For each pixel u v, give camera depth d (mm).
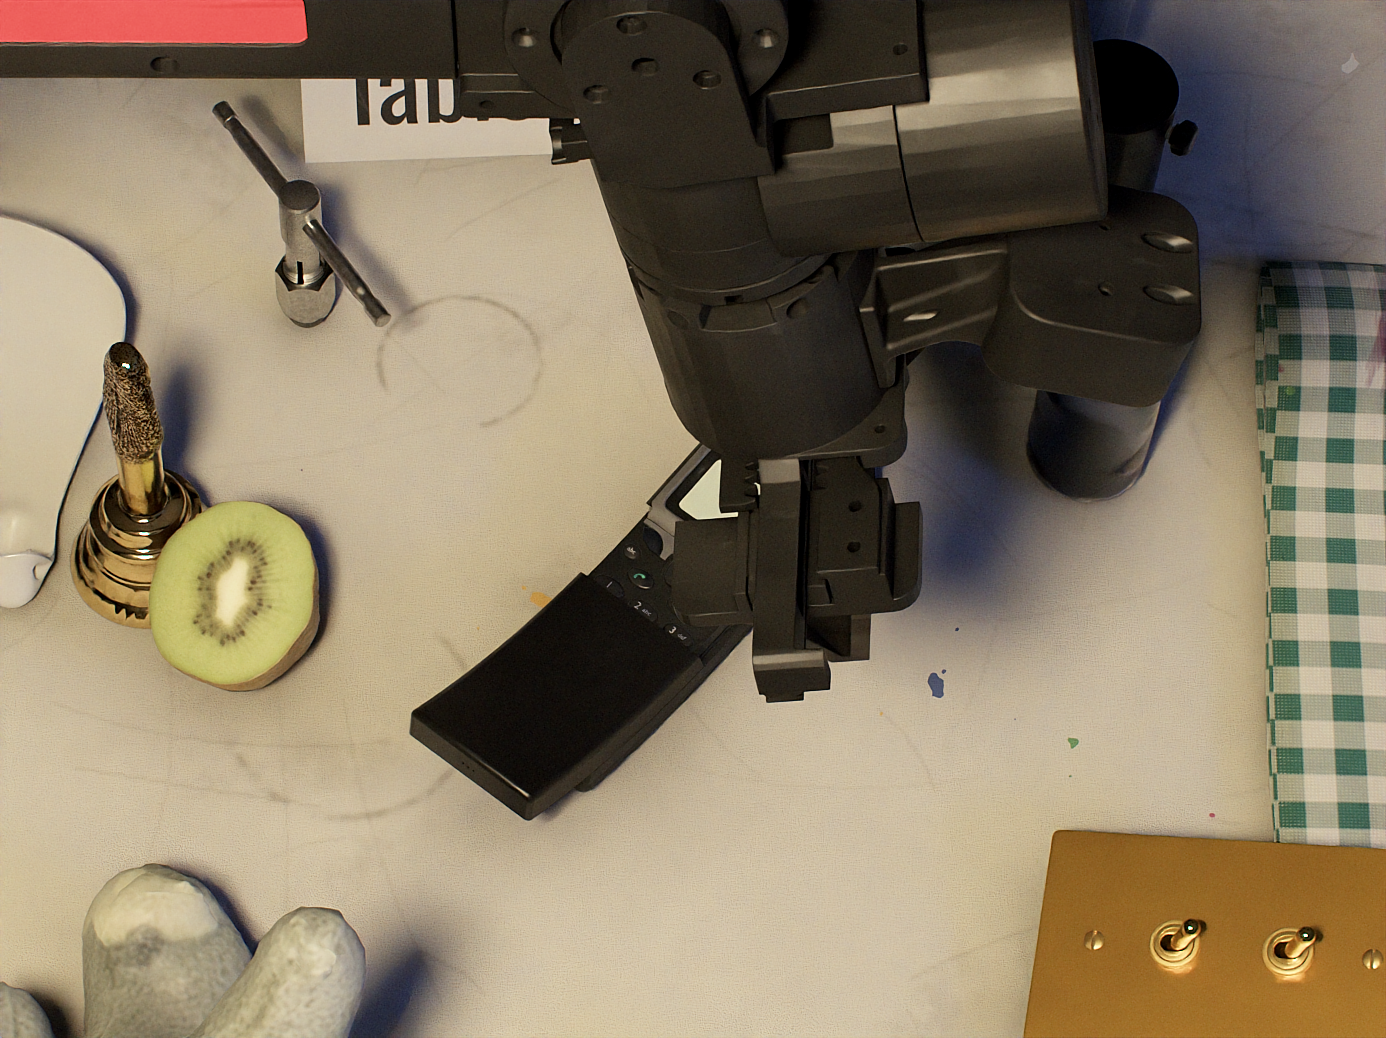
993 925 1193
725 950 1184
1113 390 919
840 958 1184
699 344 908
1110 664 1245
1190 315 912
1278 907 1160
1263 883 1165
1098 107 894
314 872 1192
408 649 1236
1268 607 1250
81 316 1272
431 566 1253
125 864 1191
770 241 879
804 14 851
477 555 1256
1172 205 931
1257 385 1304
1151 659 1246
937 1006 1177
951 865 1203
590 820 1206
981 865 1204
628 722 1193
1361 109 1372
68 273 1271
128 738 1214
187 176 1333
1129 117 1253
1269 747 1229
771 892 1195
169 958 1127
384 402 1287
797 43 847
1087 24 888
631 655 1209
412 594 1247
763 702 1232
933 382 1301
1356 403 1285
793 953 1184
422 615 1243
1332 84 1378
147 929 1125
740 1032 1170
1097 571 1264
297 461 1273
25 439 1267
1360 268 1324
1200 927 1164
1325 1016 1140
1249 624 1255
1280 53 1385
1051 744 1228
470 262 1319
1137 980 1161
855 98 842
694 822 1207
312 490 1267
